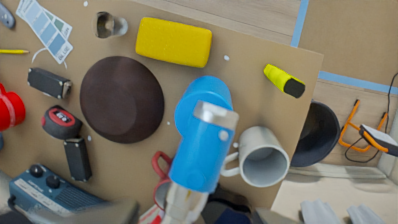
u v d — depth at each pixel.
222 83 0.427
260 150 0.426
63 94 0.410
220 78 0.449
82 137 0.419
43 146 0.415
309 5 1.240
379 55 1.215
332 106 1.176
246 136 0.404
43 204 0.291
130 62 0.435
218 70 0.451
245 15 1.227
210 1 1.231
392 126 1.155
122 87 0.393
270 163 0.397
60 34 0.448
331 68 1.201
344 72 1.200
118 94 0.391
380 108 1.177
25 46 0.444
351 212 0.623
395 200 0.760
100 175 0.413
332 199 0.798
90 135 0.425
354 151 1.143
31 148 0.412
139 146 0.427
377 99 1.184
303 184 0.914
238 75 0.450
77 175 0.383
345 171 1.057
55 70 0.440
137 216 0.094
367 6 1.248
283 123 0.440
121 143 0.415
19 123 0.403
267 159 0.415
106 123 0.383
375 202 0.762
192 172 0.165
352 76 1.198
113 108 0.387
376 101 1.182
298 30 1.222
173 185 0.169
